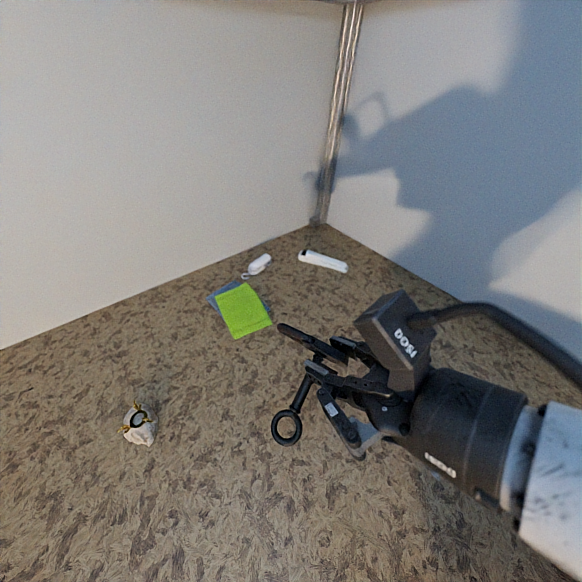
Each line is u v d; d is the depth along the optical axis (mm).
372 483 371
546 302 507
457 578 302
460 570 306
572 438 101
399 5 490
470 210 547
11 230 437
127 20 368
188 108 486
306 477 377
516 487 109
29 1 309
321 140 752
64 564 313
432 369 186
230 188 660
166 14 389
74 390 483
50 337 579
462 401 133
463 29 431
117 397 472
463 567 308
